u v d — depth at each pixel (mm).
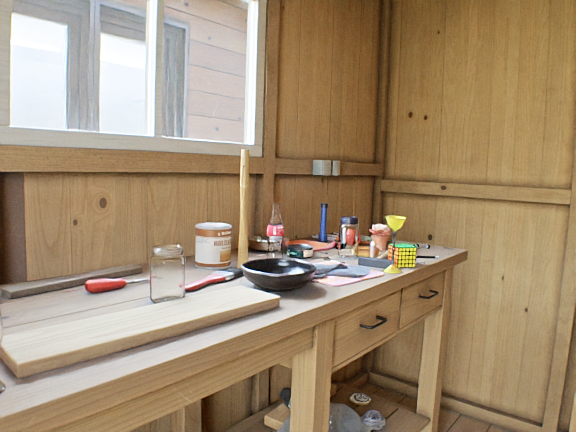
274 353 918
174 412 1397
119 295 961
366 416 1645
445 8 2101
